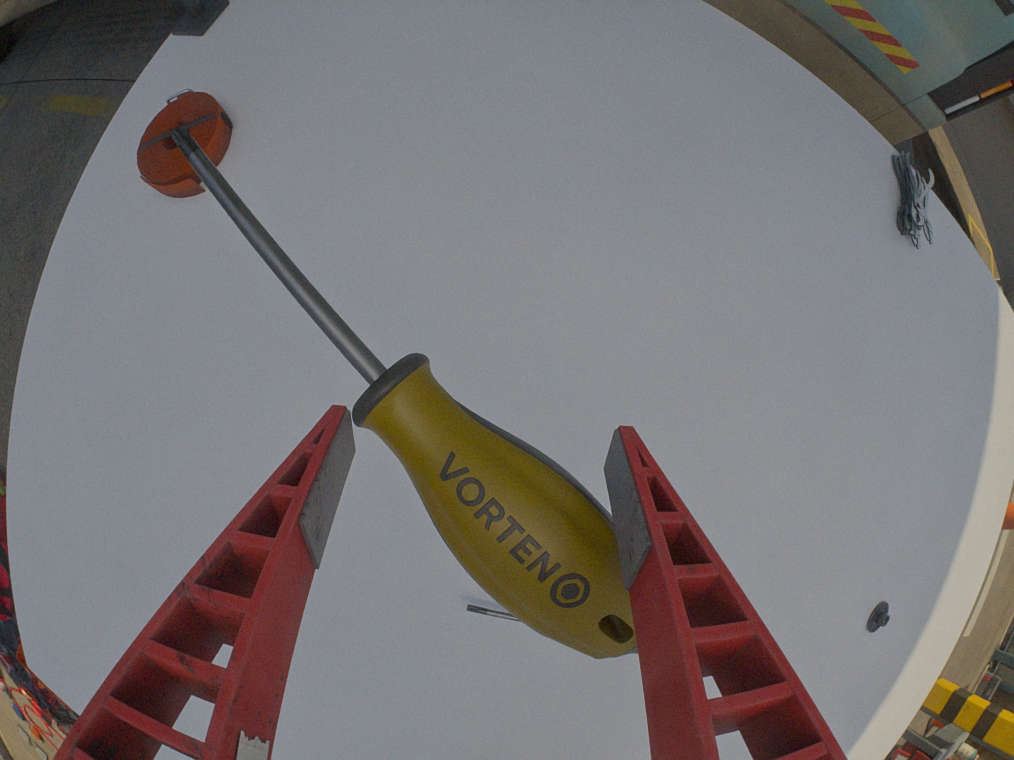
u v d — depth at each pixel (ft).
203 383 1.217
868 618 1.518
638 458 0.356
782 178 1.440
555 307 1.336
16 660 2.893
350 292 1.270
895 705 1.615
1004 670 4.895
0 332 3.176
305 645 1.245
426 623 1.291
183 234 1.203
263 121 1.231
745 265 1.412
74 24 3.095
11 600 2.643
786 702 0.183
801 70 1.478
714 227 1.399
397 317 1.285
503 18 1.320
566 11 1.347
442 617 1.297
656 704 0.224
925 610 1.600
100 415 1.163
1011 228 3.586
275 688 0.214
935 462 1.567
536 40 1.333
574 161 1.344
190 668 0.169
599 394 1.350
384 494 1.280
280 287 1.246
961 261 1.623
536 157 1.331
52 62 3.089
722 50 1.423
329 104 1.257
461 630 1.303
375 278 1.278
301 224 1.252
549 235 1.334
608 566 0.350
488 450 0.364
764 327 1.419
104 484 1.162
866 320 1.487
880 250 1.508
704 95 1.405
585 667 1.348
